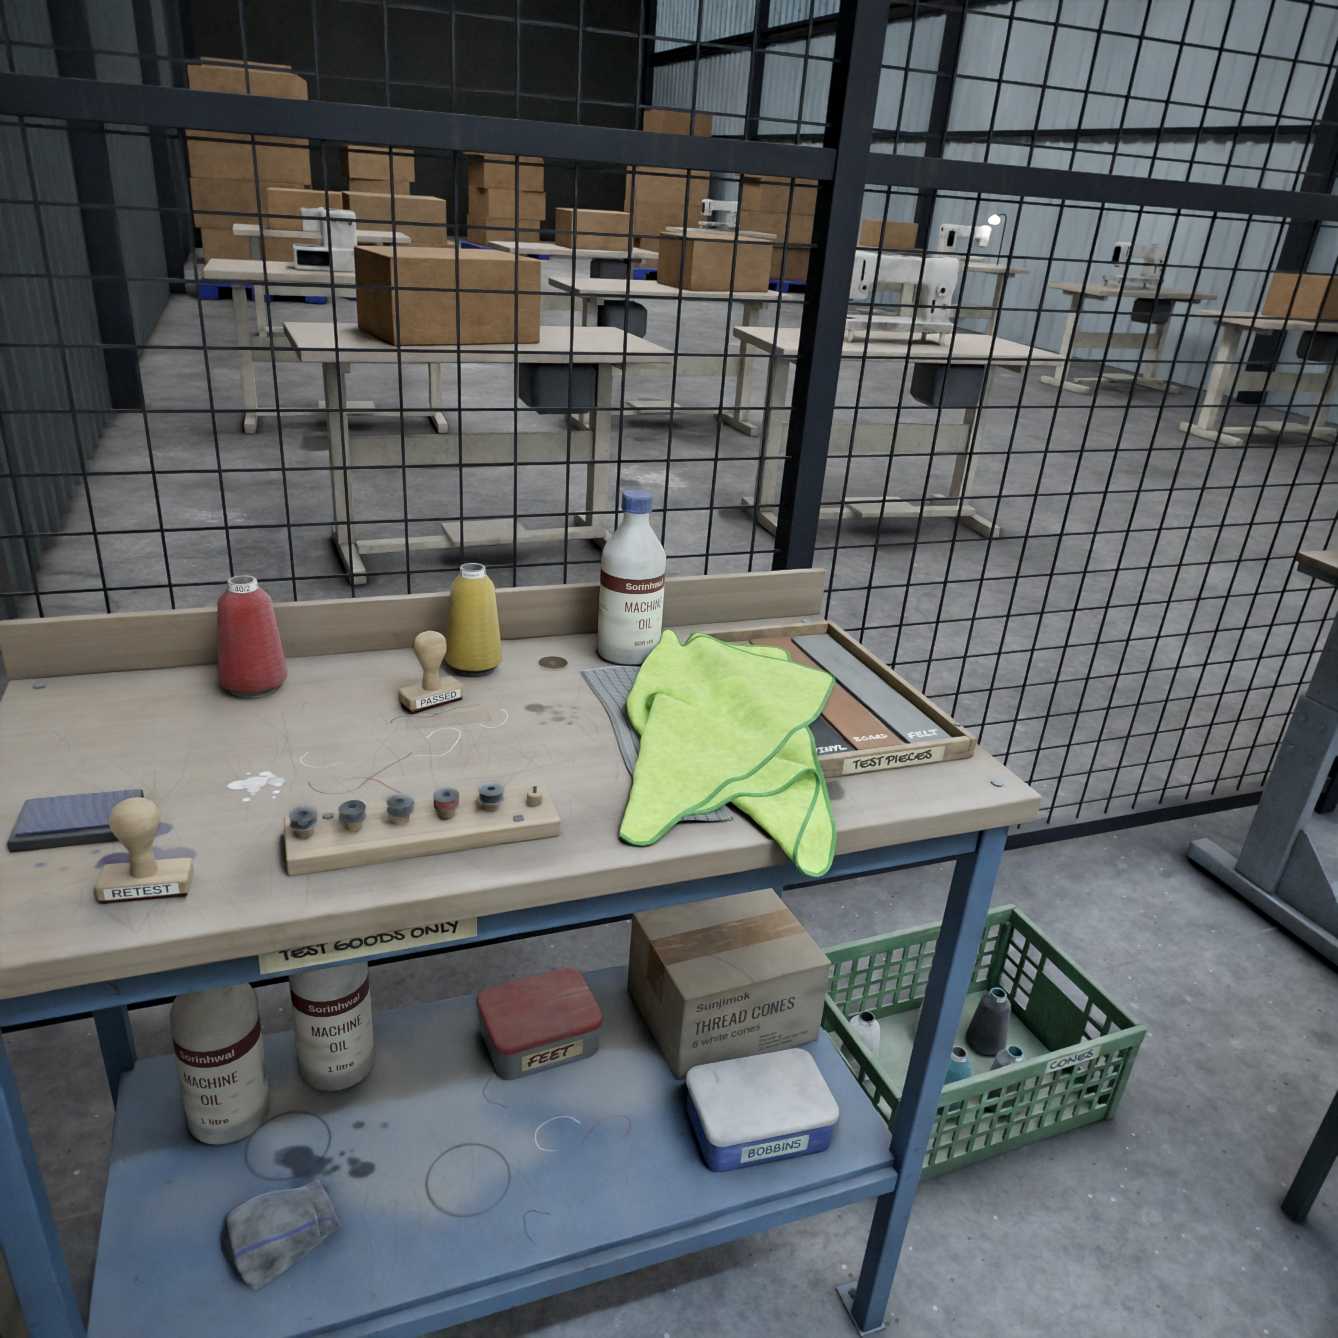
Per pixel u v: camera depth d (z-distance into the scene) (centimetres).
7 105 108.6
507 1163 113.2
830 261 147.0
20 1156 75.1
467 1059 126.0
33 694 98.8
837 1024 152.3
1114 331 943.2
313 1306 97.8
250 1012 109.1
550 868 79.9
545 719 101.4
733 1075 119.1
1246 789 239.5
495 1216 107.5
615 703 105.1
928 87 1164.4
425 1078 123.0
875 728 102.0
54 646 100.9
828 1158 116.8
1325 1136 141.9
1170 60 860.3
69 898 72.9
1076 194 156.5
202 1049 106.5
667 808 86.6
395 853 79.1
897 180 145.8
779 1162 115.8
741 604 126.6
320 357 304.6
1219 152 825.0
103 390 510.4
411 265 310.1
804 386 155.4
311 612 108.4
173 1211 105.5
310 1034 116.1
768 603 127.9
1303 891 204.9
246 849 79.4
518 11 122.4
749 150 137.0
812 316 151.3
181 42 1607.1
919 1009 173.6
